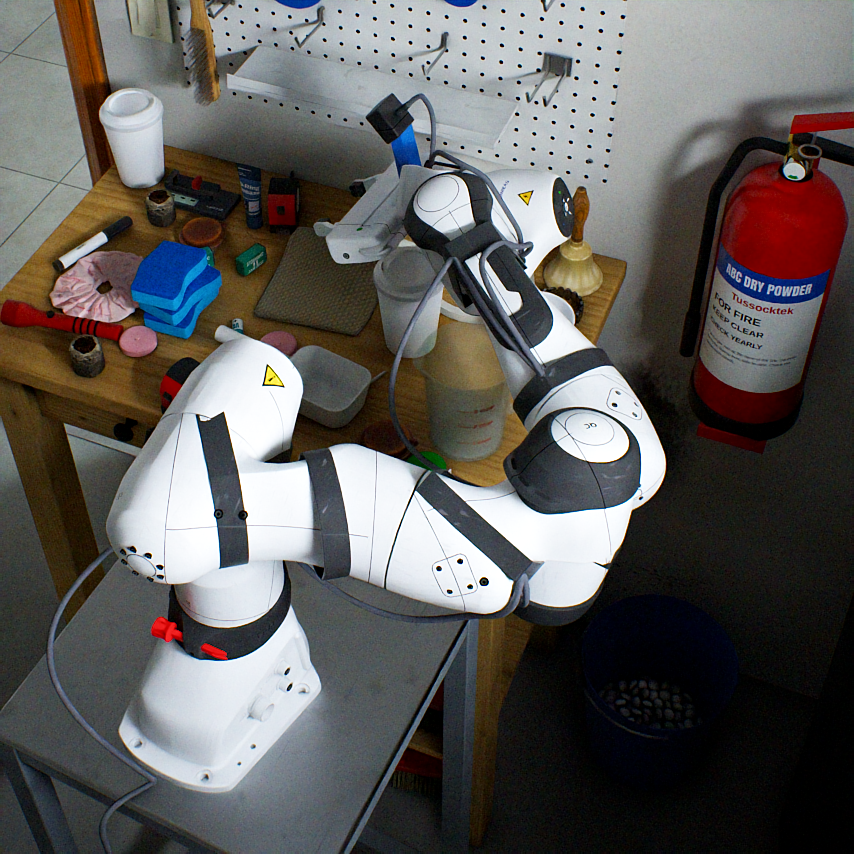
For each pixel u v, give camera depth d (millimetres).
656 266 1949
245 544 1181
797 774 2138
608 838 2273
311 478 1183
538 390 1350
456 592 1167
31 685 1470
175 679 1374
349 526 1174
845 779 1895
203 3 1848
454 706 1672
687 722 2360
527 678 2490
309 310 1888
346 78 1883
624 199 1894
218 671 1366
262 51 1936
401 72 1878
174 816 1361
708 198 1705
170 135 2173
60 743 1421
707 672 2336
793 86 1678
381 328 1870
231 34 1956
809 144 1583
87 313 1901
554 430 1197
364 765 1395
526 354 1349
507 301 1389
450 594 1170
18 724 1438
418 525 1165
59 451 2048
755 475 2142
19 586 2663
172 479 1174
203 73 1900
